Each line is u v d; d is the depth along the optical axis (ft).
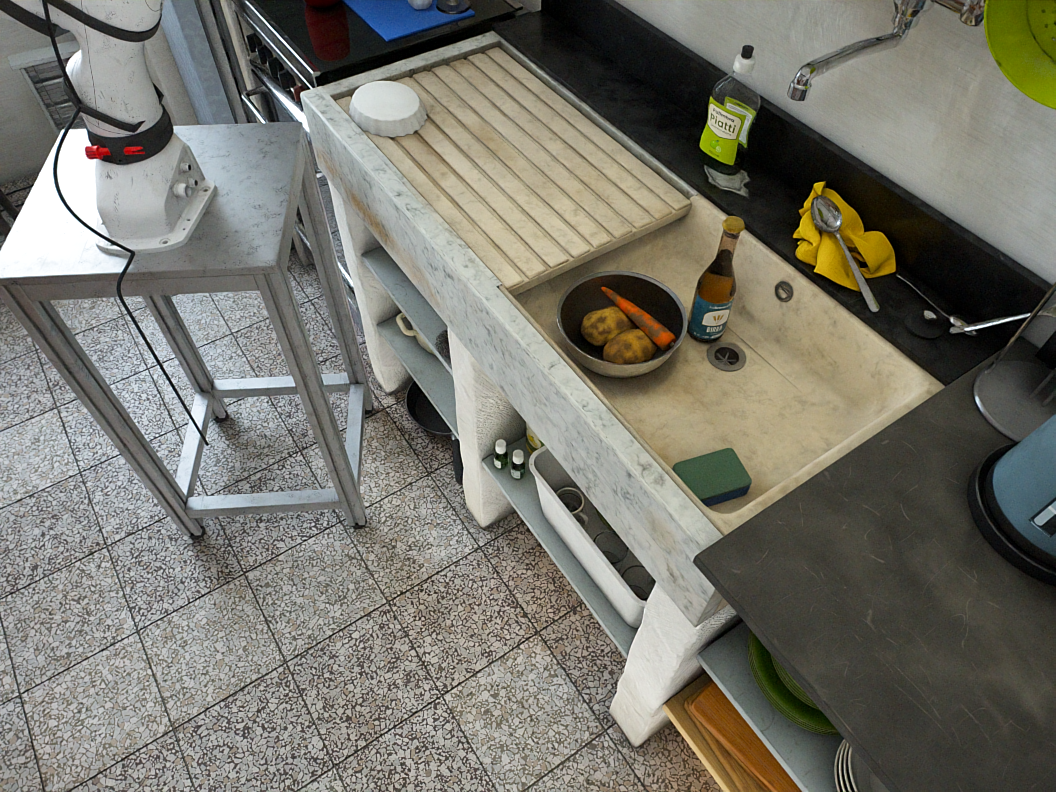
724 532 2.876
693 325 3.964
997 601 2.639
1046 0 2.168
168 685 5.299
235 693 5.279
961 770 2.309
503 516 6.090
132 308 7.510
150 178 3.743
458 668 5.383
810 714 3.392
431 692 5.280
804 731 3.471
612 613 4.551
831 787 3.331
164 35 7.604
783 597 2.643
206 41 6.022
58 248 3.843
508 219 4.039
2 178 8.654
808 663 2.504
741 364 3.944
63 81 3.498
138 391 6.878
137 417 6.701
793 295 3.791
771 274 3.863
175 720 5.157
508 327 3.512
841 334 3.633
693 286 4.270
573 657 5.436
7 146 8.461
